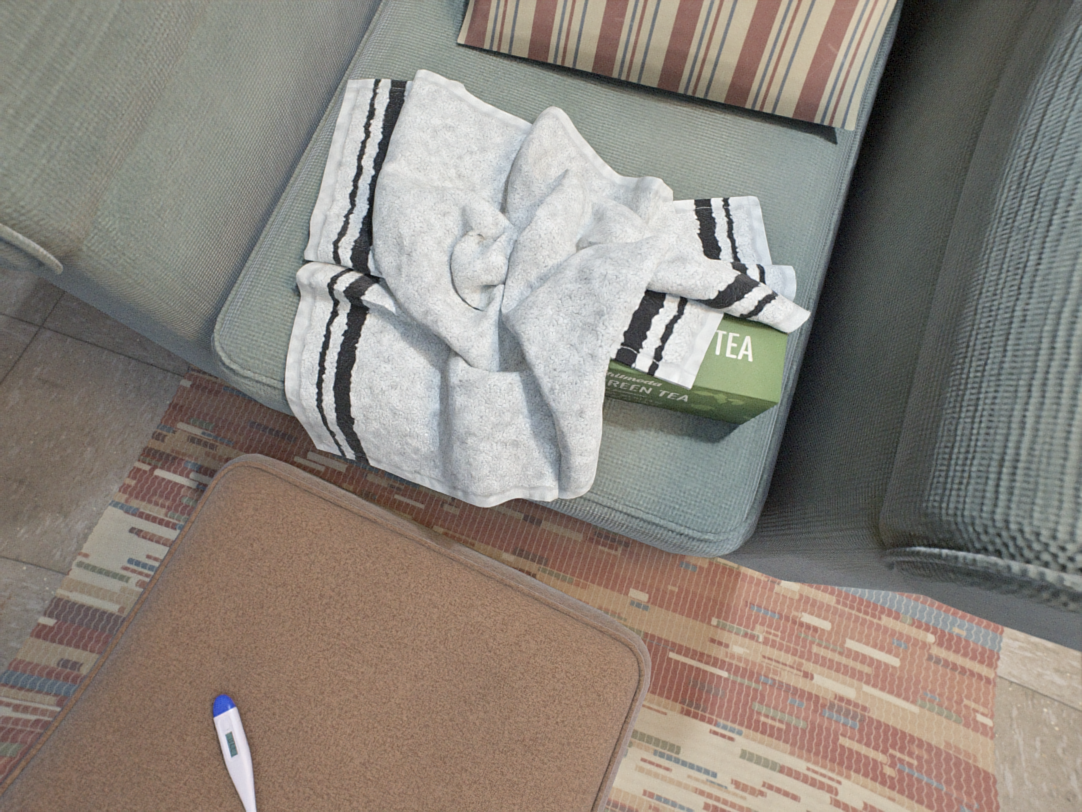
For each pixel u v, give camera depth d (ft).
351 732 1.710
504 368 1.511
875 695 2.749
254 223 1.832
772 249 1.710
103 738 1.710
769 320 1.360
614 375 1.397
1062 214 1.090
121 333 3.109
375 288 1.577
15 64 1.136
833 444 1.472
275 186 1.875
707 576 2.859
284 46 1.701
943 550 1.007
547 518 2.907
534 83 1.839
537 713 1.714
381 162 1.737
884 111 1.970
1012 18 1.482
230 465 1.925
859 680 2.764
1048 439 0.953
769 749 2.684
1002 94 1.361
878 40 1.681
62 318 3.121
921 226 1.440
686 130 1.808
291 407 1.649
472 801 1.672
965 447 1.030
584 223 1.654
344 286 1.560
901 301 1.398
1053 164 1.144
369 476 2.938
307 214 1.711
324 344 1.600
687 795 2.631
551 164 1.721
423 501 2.917
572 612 1.839
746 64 1.671
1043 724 2.764
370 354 1.578
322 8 1.811
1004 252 1.132
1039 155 1.174
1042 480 0.936
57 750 1.716
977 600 1.062
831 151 1.809
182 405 3.015
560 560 2.860
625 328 1.359
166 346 2.110
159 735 1.696
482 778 1.686
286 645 1.758
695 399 1.443
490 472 1.504
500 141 1.758
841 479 1.378
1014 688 2.791
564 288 1.377
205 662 1.748
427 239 1.518
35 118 1.158
